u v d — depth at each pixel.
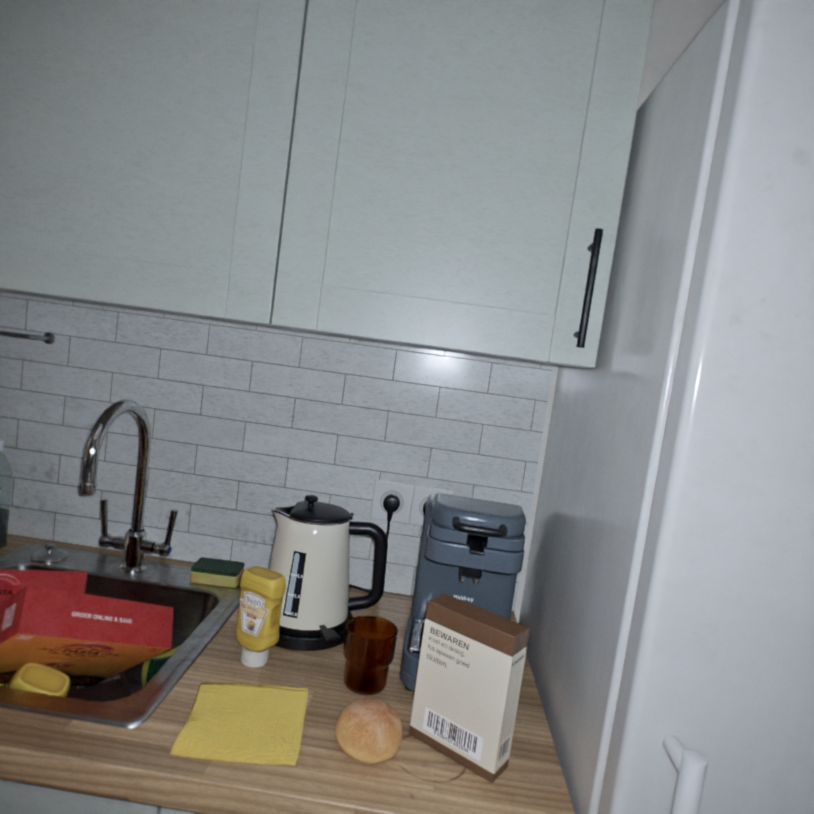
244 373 1.265
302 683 0.902
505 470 1.253
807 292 0.570
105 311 1.271
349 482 1.273
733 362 0.579
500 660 0.734
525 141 0.881
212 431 1.280
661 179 0.750
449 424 1.251
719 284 0.574
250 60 0.893
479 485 1.258
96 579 1.182
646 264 0.762
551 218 0.888
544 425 1.244
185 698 0.828
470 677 0.758
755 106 0.559
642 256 0.782
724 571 0.596
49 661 0.836
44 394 1.293
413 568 1.281
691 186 0.648
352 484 1.273
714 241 0.576
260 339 1.258
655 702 0.611
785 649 0.599
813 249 0.567
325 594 1.013
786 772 0.610
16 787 0.748
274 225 0.903
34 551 1.247
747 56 0.561
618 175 0.871
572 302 0.889
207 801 0.683
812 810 0.612
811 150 0.560
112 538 1.219
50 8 0.903
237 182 0.909
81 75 0.908
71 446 1.299
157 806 0.732
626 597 0.673
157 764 0.697
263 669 0.926
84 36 0.903
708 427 0.586
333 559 1.020
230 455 1.282
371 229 0.904
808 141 0.559
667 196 0.719
